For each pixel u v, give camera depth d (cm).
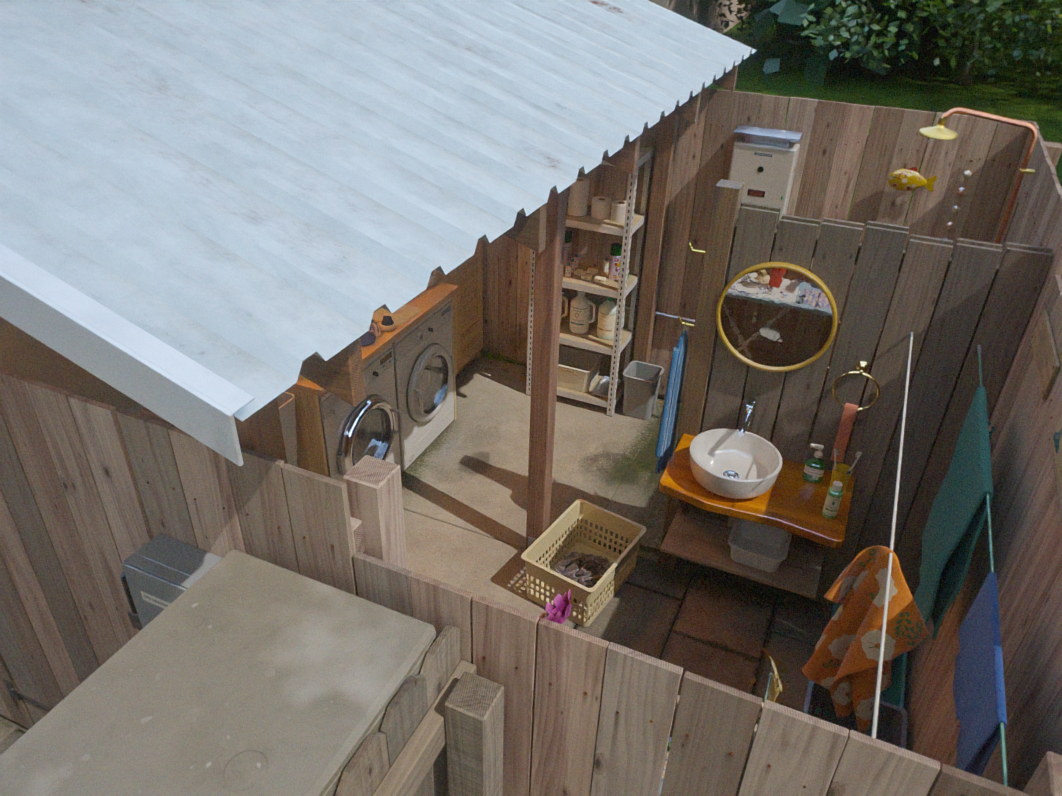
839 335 302.7
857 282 290.6
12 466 210.5
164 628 153.3
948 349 288.4
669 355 510.2
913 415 305.5
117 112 168.7
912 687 307.5
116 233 139.0
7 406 196.6
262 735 134.3
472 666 165.2
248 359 125.5
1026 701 179.4
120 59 187.4
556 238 308.1
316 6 251.0
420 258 158.3
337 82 213.0
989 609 177.3
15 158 146.4
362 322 140.8
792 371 317.7
